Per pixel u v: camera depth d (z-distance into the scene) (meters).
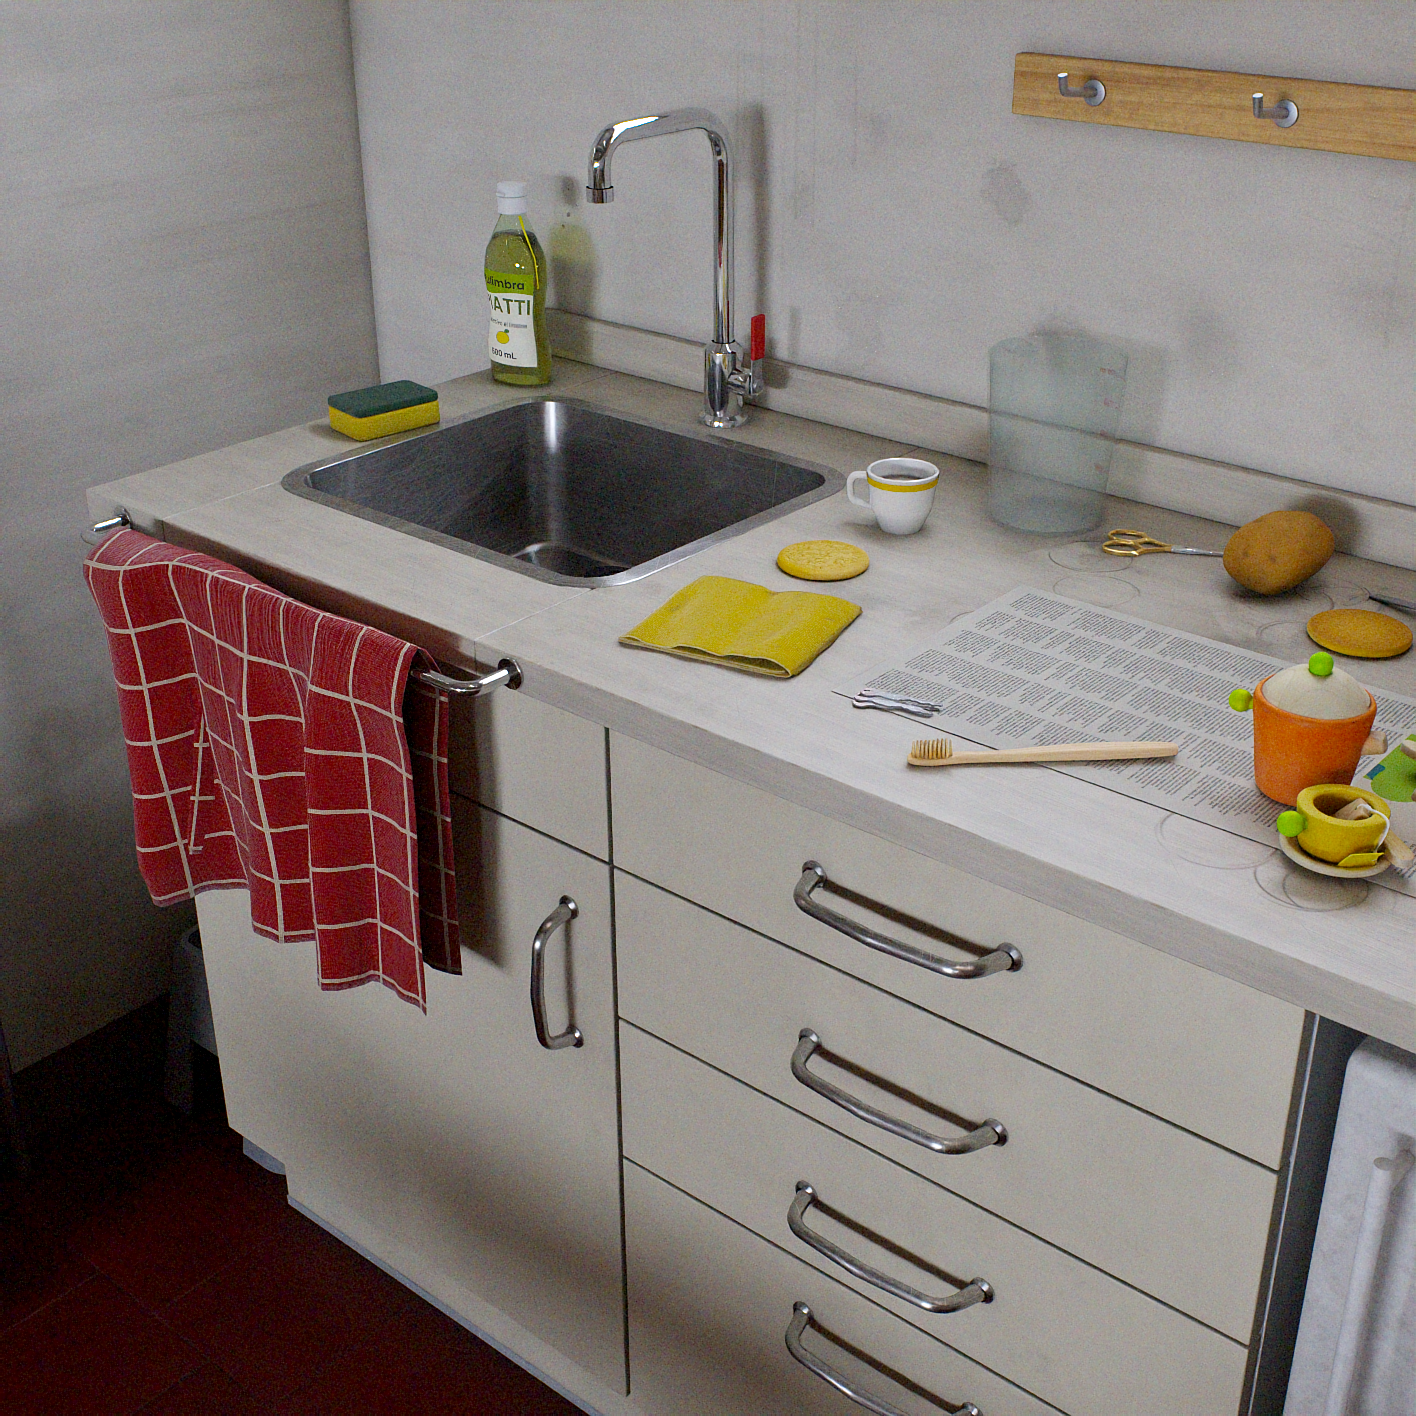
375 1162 1.873
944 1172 1.331
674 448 1.858
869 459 1.782
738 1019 1.422
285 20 2.084
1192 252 1.572
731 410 1.867
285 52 2.096
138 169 1.999
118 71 1.948
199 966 2.233
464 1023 1.676
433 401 1.870
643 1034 1.507
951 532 1.610
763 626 1.412
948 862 1.176
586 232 2.021
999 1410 1.381
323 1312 2.022
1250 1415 1.248
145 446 2.106
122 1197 2.186
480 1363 1.956
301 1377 1.940
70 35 1.897
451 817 1.578
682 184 1.910
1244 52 1.485
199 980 2.236
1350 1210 1.078
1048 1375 1.333
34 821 2.138
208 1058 2.422
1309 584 1.505
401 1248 2.038
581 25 1.925
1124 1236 1.238
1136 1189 1.216
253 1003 1.926
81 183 1.953
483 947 1.614
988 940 1.226
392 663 1.395
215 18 2.017
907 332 1.791
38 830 2.145
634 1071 1.533
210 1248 2.110
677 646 1.395
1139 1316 1.254
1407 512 1.514
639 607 1.469
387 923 1.525
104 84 1.941
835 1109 1.384
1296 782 1.165
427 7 2.061
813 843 1.302
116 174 1.981
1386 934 1.053
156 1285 2.059
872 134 1.739
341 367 2.287
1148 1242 1.226
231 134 2.074
